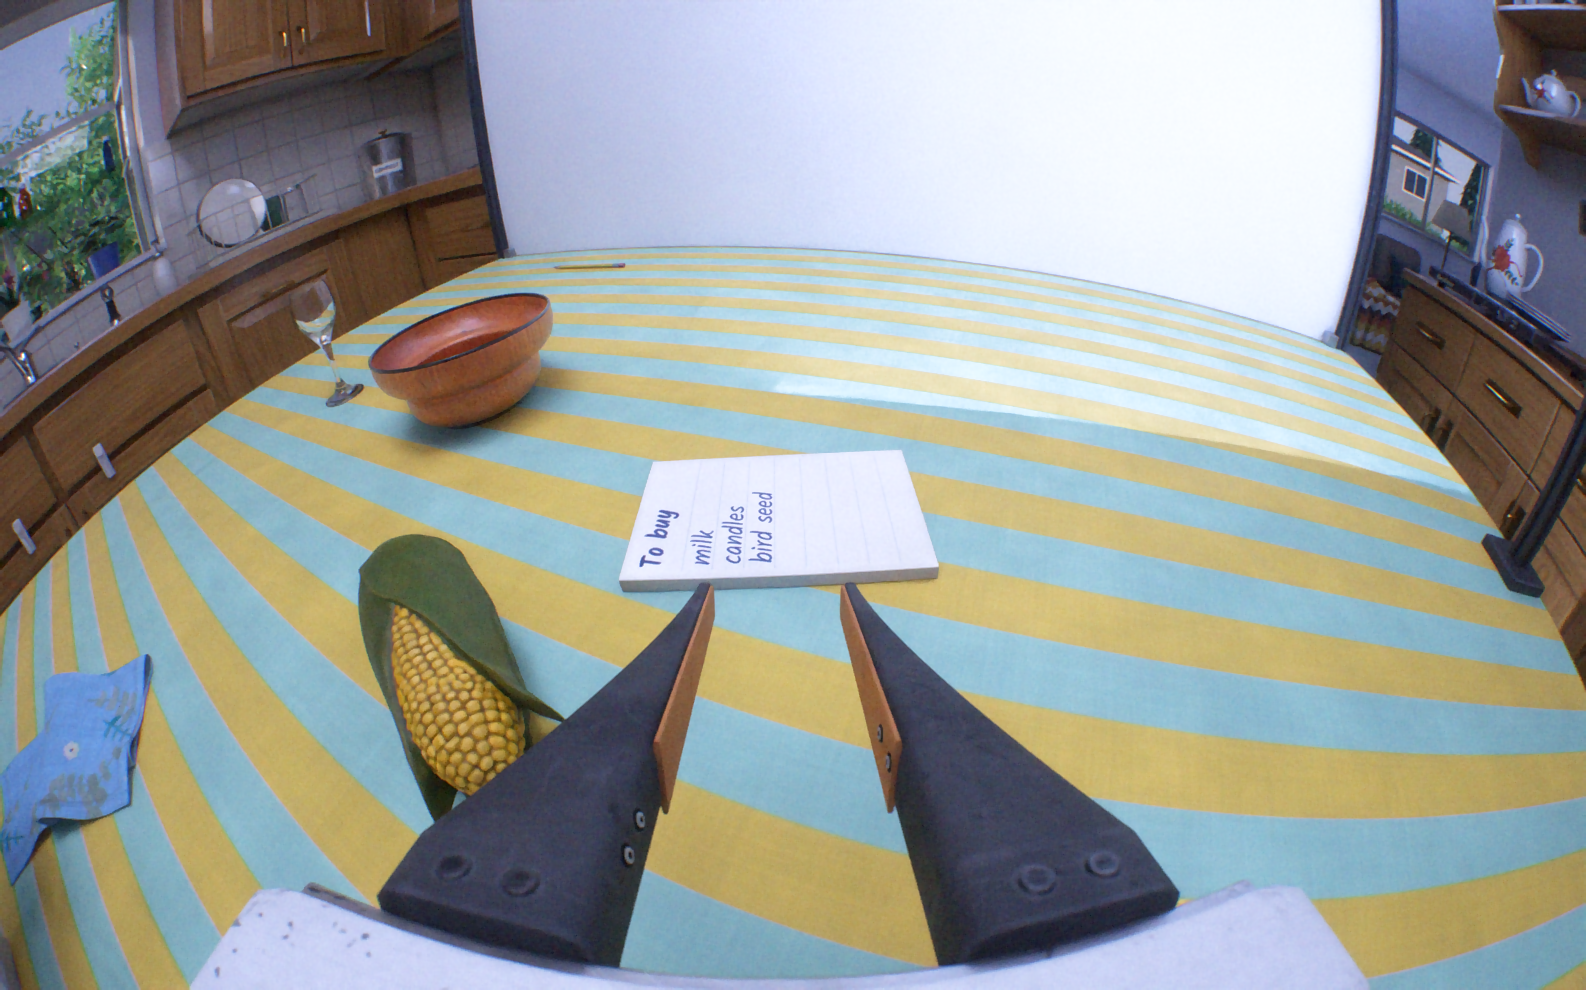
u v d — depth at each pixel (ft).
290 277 2.992
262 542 0.985
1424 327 2.276
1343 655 0.608
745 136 2.400
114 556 0.940
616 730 0.284
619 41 2.246
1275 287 1.816
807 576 0.840
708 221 2.746
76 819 0.307
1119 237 2.048
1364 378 1.502
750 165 2.486
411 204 3.791
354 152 4.413
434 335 1.452
